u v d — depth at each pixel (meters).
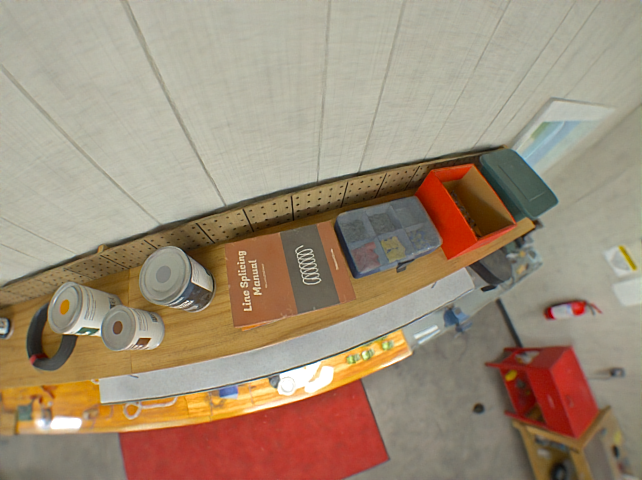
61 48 0.110
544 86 0.323
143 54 0.152
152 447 1.519
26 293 0.363
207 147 0.284
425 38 0.212
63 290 0.302
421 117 0.351
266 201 0.411
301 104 0.272
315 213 0.510
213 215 0.398
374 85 0.270
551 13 0.171
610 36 0.193
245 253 0.405
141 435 1.568
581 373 1.032
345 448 1.593
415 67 0.252
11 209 0.204
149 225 0.382
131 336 0.291
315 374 1.234
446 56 0.240
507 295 2.035
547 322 1.528
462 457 1.423
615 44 0.209
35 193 0.209
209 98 0.222
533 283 1.674
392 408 1.765
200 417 1.083
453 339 2.057
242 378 0.450
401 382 1.888
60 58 0.116
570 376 1.043
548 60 0.256
